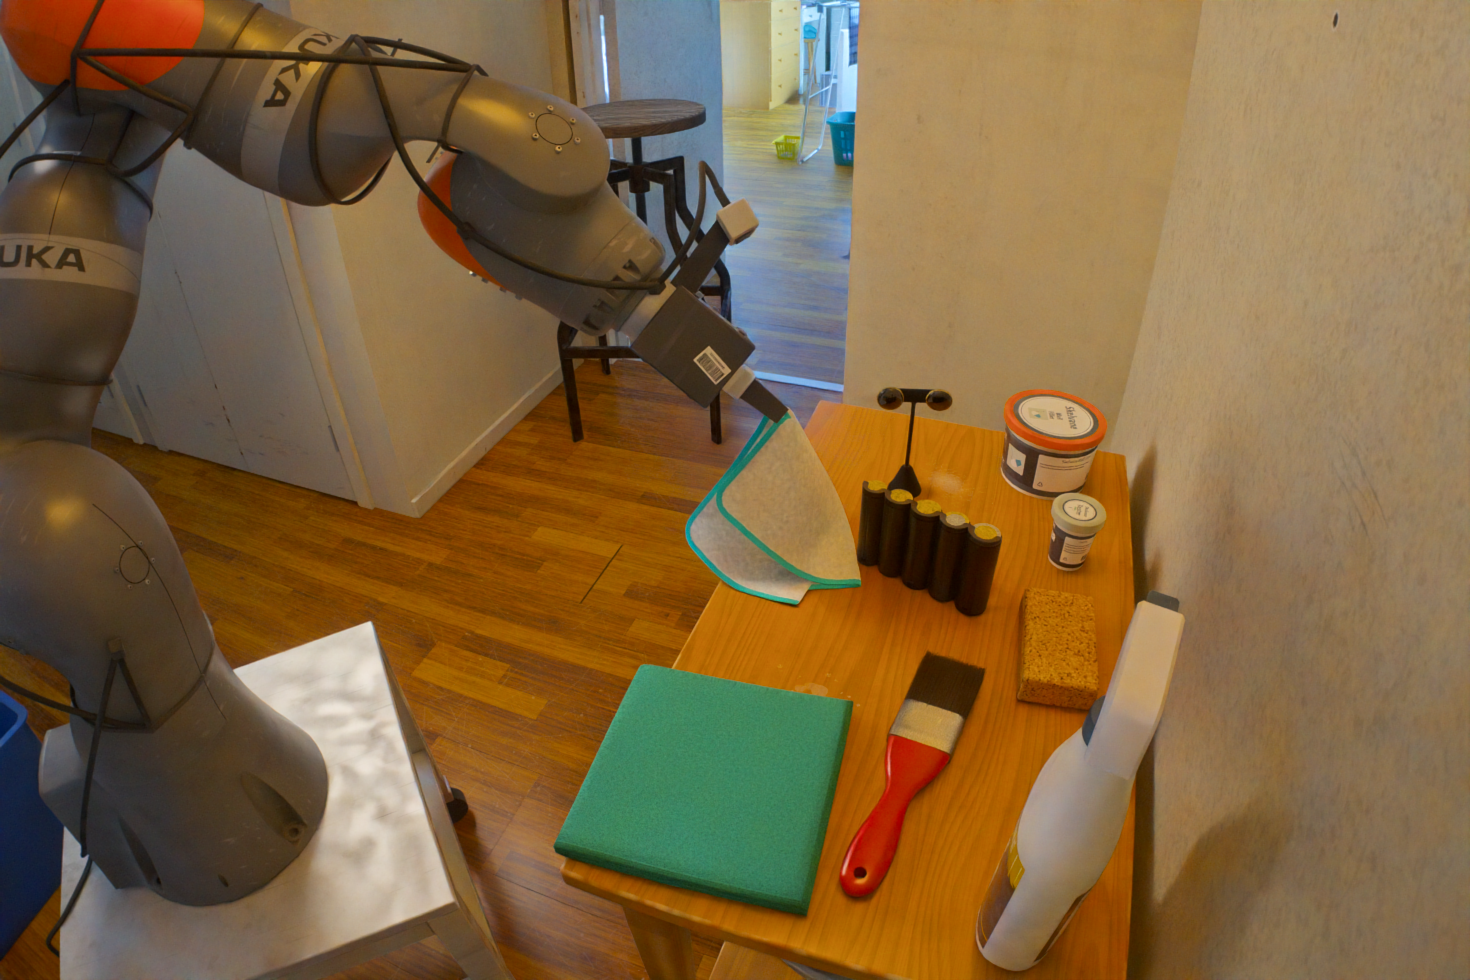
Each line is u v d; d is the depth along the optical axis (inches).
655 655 58.70
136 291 20.80
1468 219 9.48
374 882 26.60
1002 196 39.50
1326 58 15.67
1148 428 34.69
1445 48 9.92
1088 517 28.01
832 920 18.91
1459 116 9.64
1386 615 10.92
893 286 44.55
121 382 79.11
